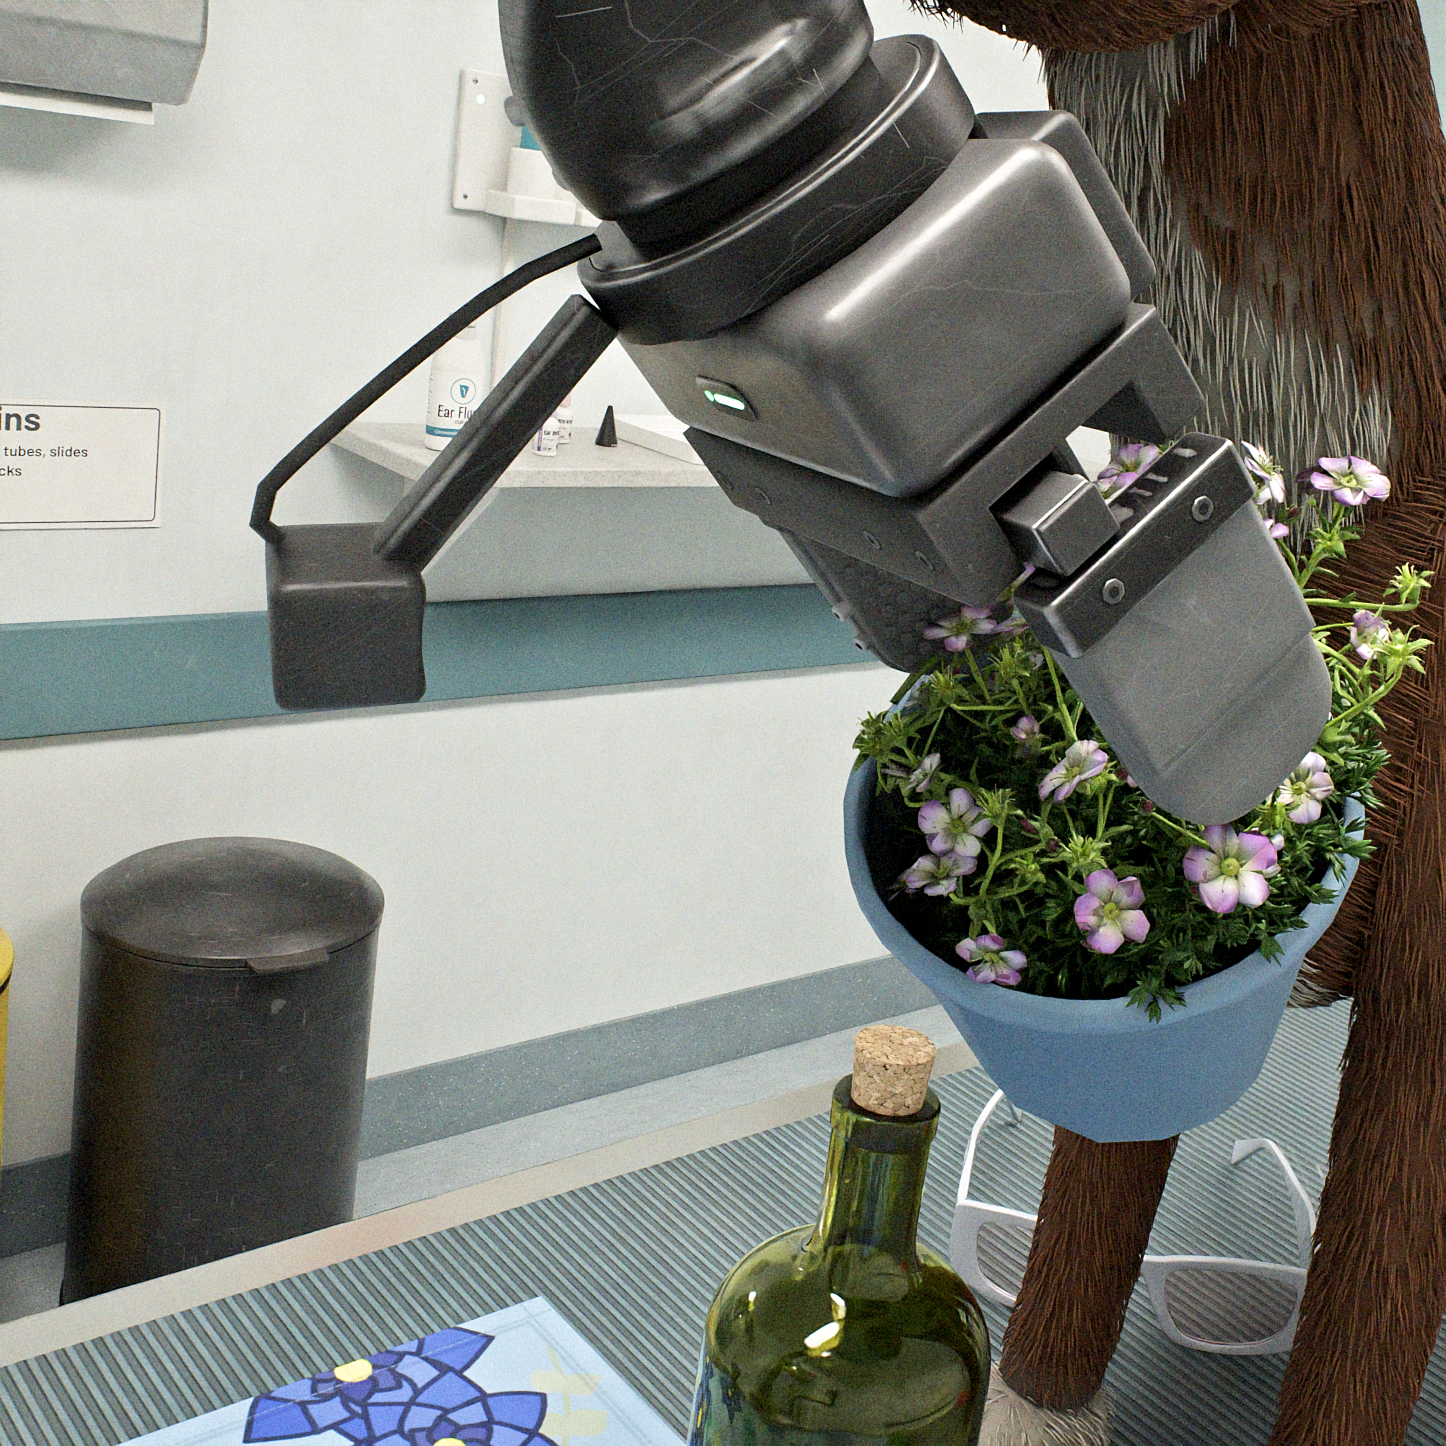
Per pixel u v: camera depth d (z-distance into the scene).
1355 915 0.473
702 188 0.276
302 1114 1.824
